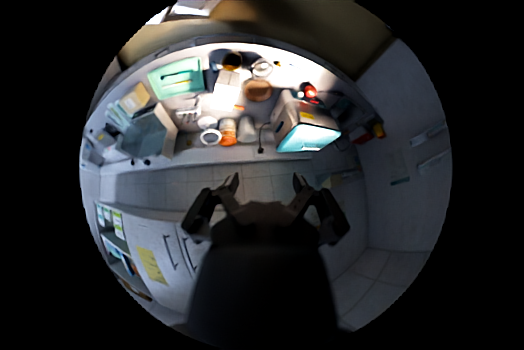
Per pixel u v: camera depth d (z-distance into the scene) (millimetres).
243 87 418
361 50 360
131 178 389
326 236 59
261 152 680
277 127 520
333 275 585
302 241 54
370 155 980
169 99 321
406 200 402
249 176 694
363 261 584
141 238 153
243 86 412
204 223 70
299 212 71
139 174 435
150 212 317
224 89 282
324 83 401
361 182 1044
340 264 644
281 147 557
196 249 240
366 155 1046
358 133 858
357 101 487
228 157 644
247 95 459
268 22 328
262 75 328
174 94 304
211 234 57
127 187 348
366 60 465
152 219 213
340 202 842
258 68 315
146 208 399
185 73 239
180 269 181
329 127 439
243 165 704
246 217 64
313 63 292
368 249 732
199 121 556
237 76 316
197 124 594
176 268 176
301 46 603
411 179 365
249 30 408
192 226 59
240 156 666
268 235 60
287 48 369
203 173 617
